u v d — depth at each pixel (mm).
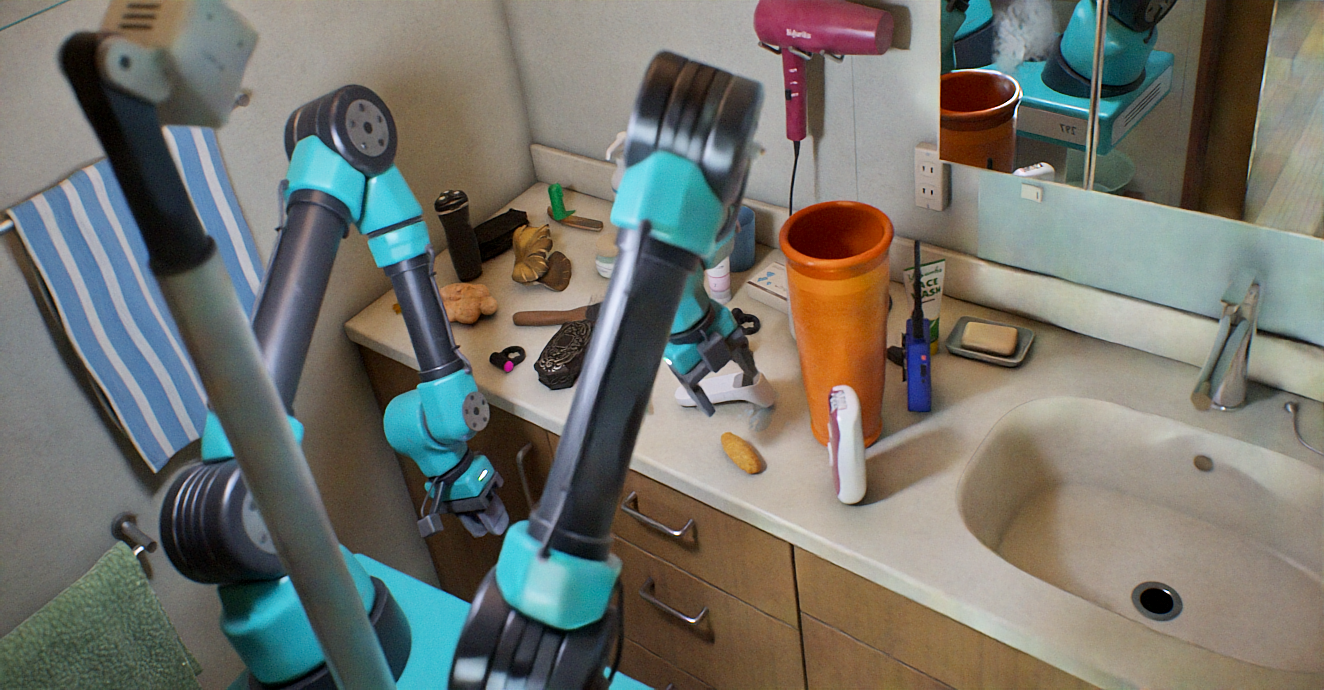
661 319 960
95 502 1651
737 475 1486
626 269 959
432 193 2031
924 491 1412
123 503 1688
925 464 1449
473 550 2100
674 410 1612
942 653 1356
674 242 940
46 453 1574
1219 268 1430
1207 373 1312
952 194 1645
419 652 1274
